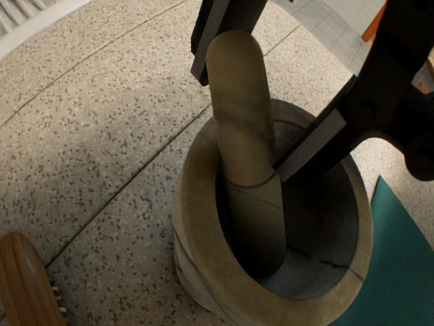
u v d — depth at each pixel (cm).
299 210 16.8
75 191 18.9
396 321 21.1
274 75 29.7
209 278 9.6
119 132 21.8
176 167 22.0
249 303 9.5
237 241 13.4
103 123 21.7
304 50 33.6
